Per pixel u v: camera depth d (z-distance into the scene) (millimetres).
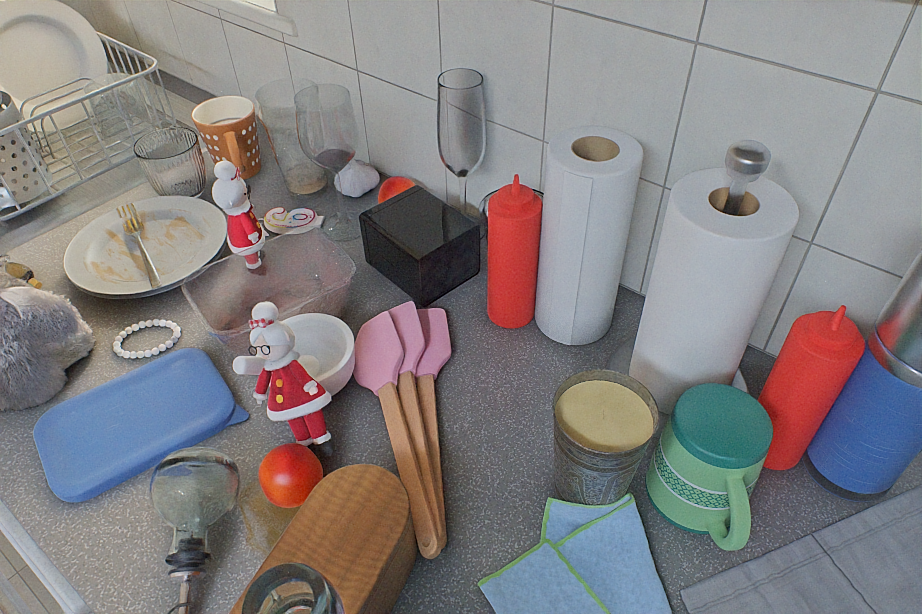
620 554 572
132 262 851
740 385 694
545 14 677
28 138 925
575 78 697
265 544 593
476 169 871
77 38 1051
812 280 655
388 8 810
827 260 633
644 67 641
